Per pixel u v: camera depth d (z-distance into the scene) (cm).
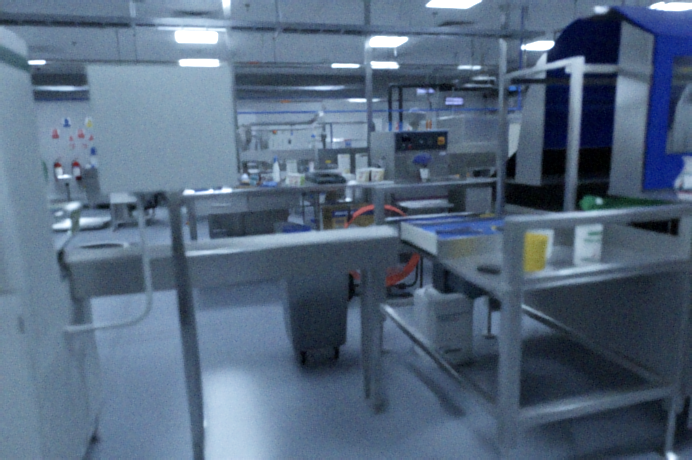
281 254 200.8
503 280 158.0
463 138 630.3
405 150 477.7
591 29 233.3
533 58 1012.5
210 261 193.5
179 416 230.0
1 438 141.6
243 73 1096.9
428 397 240.0
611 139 285.2
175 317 363.8
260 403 239.3
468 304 269.3
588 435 205.8
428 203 488.7
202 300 401.9
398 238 213.8
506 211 283.1
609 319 214.4
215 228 577.8
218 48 805.9
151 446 207.6
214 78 166.2
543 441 202.7
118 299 411.5
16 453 143.4
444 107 1261.0
